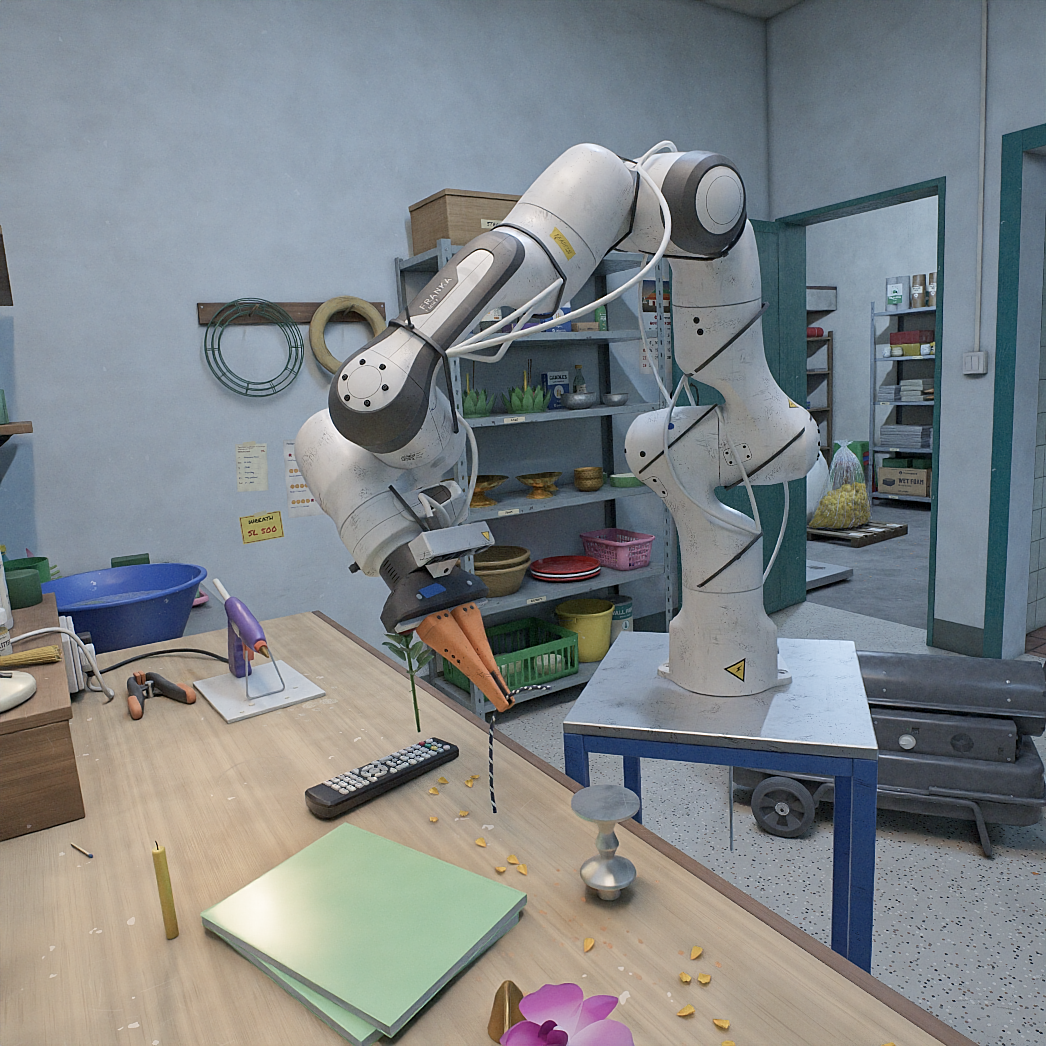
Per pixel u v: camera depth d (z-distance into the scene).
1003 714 2.032
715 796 2.452
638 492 3.250
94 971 0.632
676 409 1.052
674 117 3.633
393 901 0.674
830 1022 0.540
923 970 1.683
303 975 0.592
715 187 0.808
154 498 2.636
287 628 1.565
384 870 0.719
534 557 3.495
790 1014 0.549
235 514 2.784
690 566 1.066
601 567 3.437
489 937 0.634
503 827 0.812
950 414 3.387
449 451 0.821
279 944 0.627
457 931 0.631
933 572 3.551
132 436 2.578
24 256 2.359
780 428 0.988
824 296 7.608
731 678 1.052
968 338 3.274
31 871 0.777
